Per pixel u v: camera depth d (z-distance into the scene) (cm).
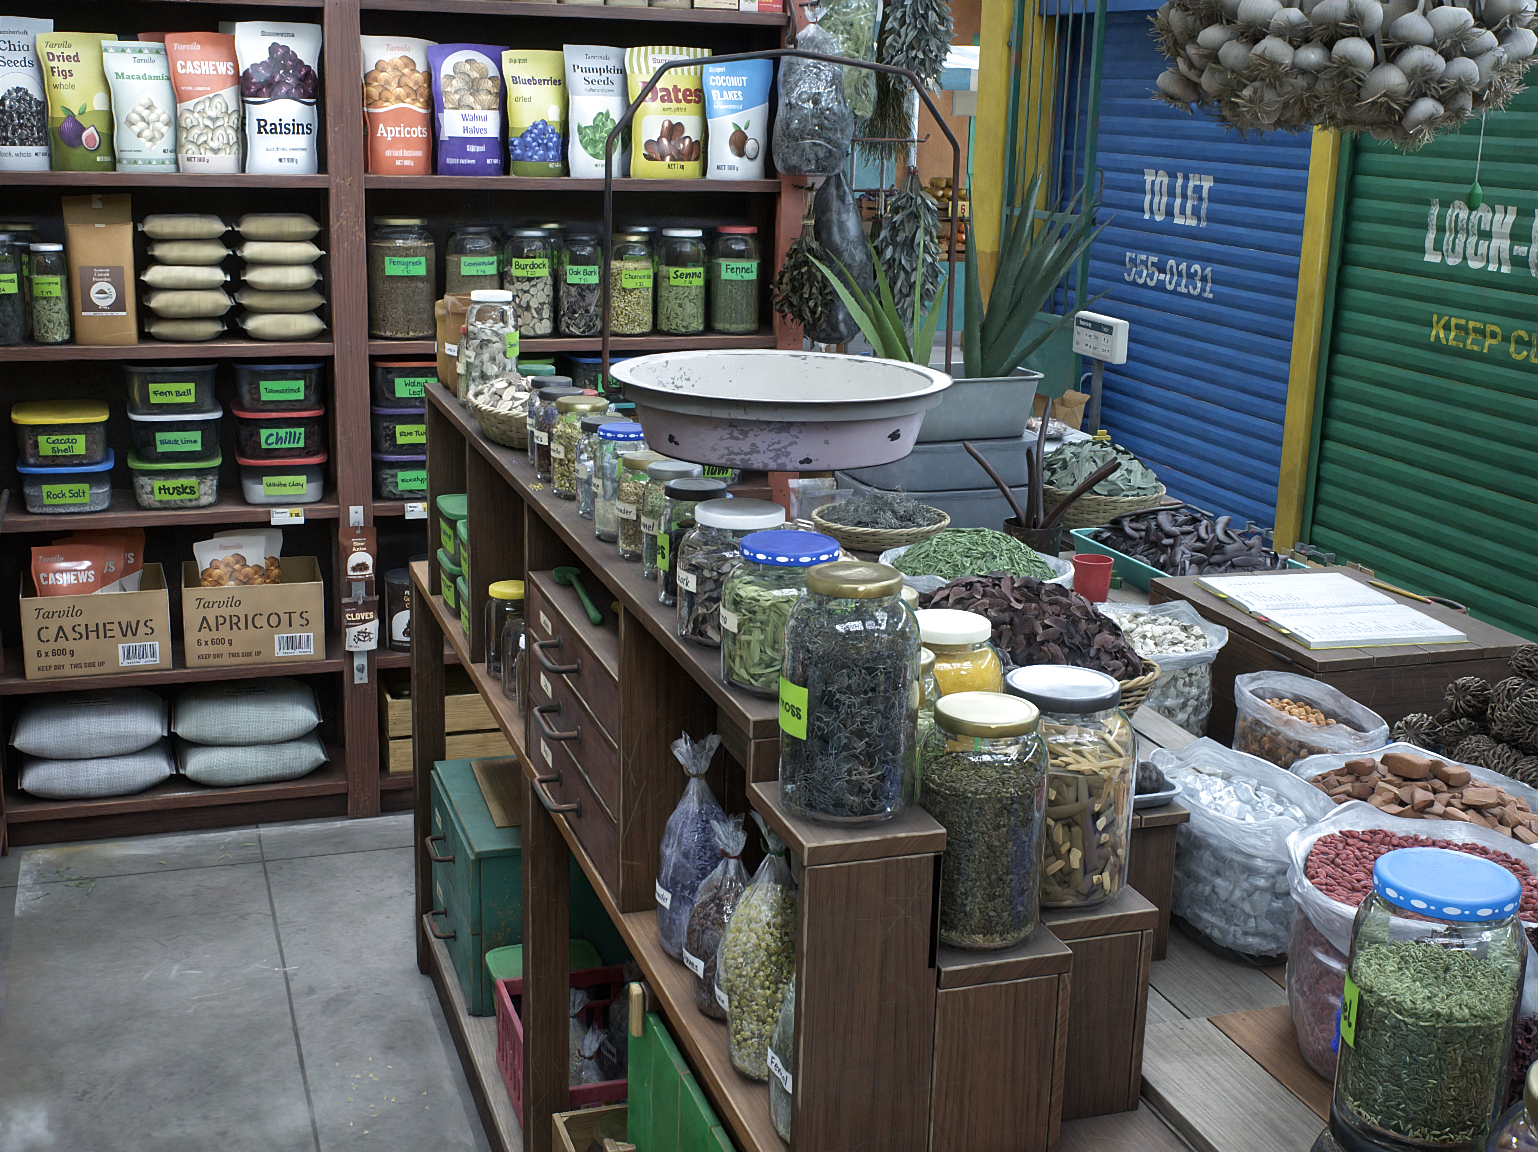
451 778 375.0
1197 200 763.6
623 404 474.7
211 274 436.3
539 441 262.7
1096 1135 177.7
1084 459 391.7
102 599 445.5
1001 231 863.1
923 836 159.9
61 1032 367.9
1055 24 853.6
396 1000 384.5
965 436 377.7
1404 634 292.2
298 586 459.3
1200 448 765.6
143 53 422.7
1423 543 636.6
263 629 459.4
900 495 373.2
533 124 451.5
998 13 849.6
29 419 430.9
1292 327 703.7
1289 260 703.5
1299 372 688.5
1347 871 187.5
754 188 470.4
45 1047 362.2
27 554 464.9
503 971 335.6
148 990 385.6
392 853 456.7
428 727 382.7
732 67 466.7
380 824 474.1
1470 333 611.2
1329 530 685.2
